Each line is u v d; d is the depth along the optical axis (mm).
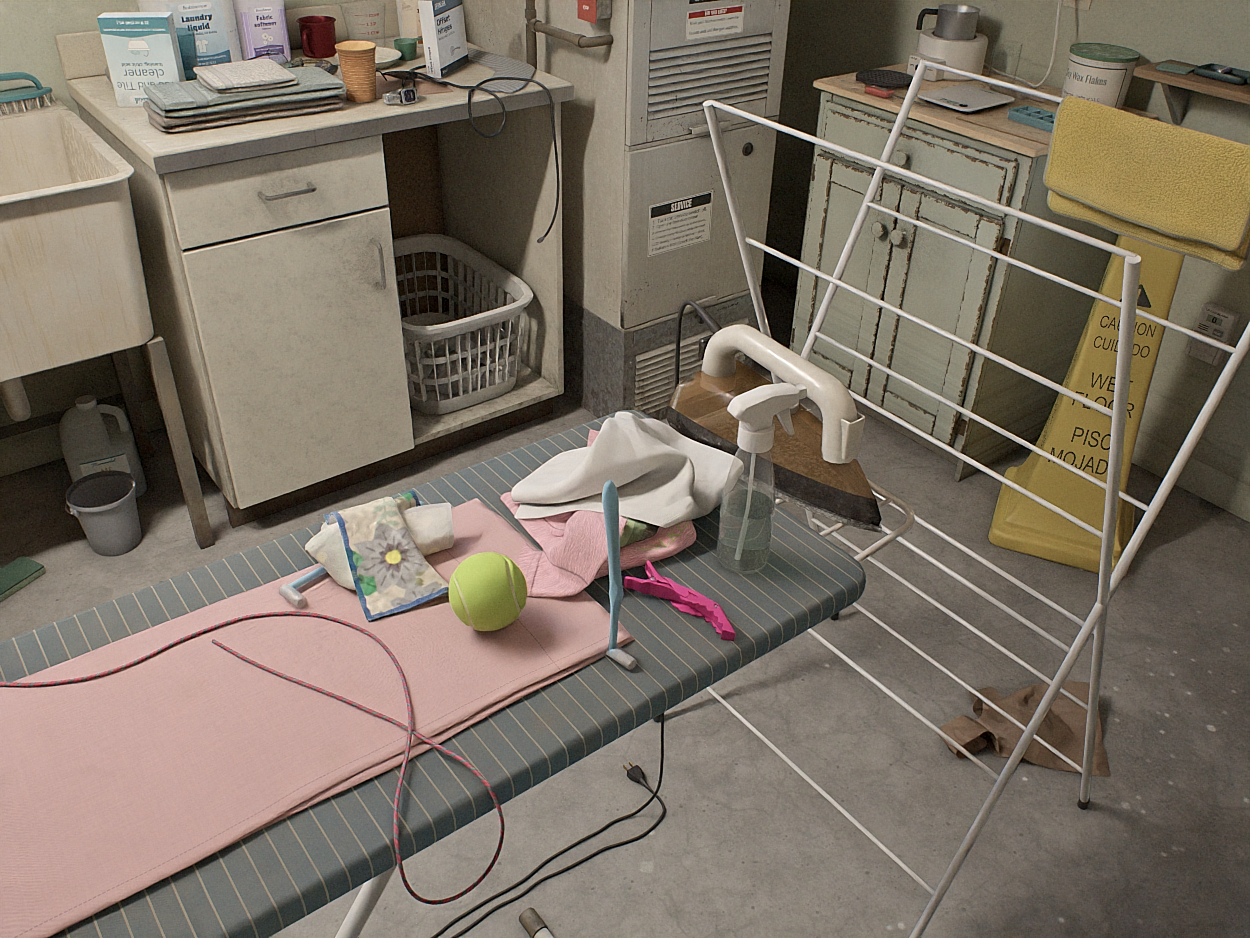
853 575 986
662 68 2323
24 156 2187
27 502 2484
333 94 2060
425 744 803
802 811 1819
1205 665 2140
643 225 2498
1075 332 2676
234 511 2405
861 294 1363
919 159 2385
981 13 2681
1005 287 2356
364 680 854
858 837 1778
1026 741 1447
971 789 1867
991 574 2363
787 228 3499
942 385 2560
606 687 860
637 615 932
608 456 1022
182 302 2084
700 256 2665
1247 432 2486
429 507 992
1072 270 2513
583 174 2541
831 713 2007
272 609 920
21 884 691
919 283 2514
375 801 760
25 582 2235
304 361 2253
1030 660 2140
